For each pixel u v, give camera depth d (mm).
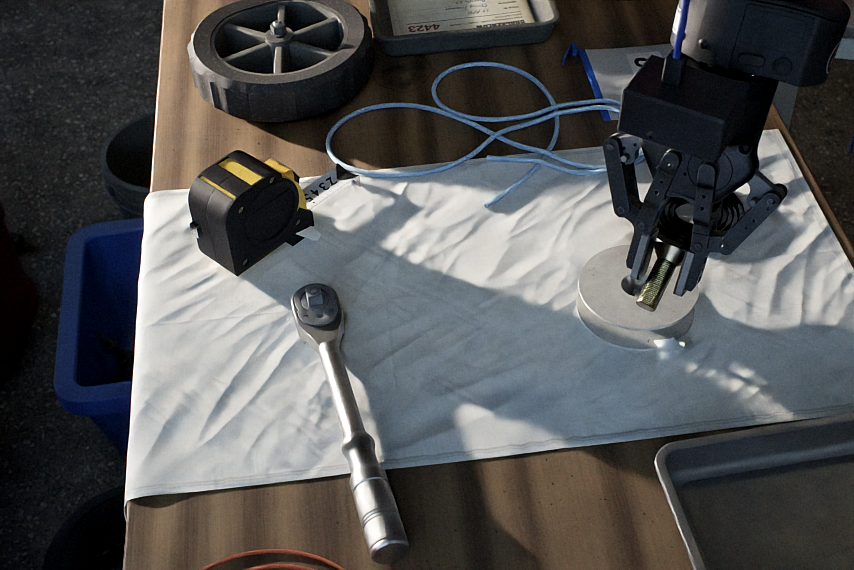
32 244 2291
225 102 1119
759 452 831
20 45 2788
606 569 783
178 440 869
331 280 983
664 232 1002
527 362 912
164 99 1174
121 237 1990
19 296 2086
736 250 993
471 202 1048
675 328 928
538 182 1064
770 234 1006
